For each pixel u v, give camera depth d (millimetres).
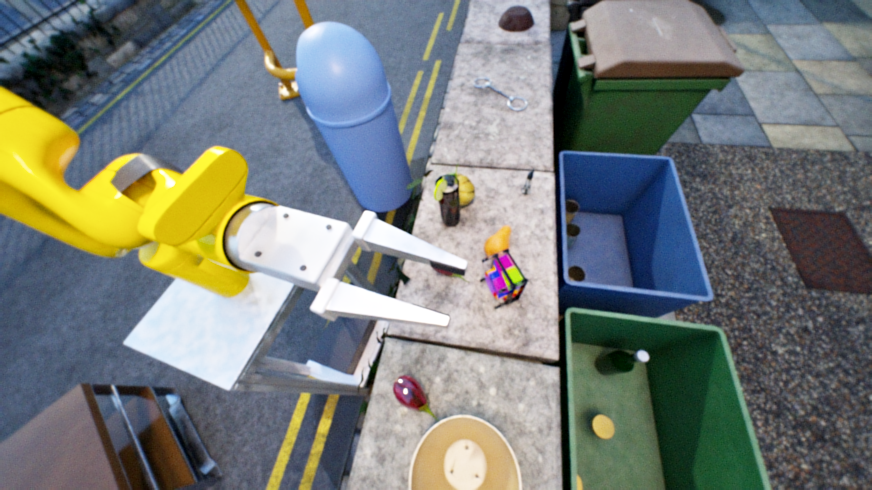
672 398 839
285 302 716
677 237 901
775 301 1565
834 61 2519
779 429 1292
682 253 870
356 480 541
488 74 1160
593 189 1174
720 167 2041
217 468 1363
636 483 835
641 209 1128
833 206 1824
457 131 1003
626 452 872
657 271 981
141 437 1312
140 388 1397
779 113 2253
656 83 1038
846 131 2114
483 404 588
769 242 1736
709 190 1952
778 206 1853
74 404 1135
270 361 1132
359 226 249
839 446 1248
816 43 2663
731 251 1725
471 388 605
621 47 1019
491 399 592
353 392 1278
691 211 1881
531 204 828
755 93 2387
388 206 2011
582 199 1236
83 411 1119
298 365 1316
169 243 199
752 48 2697
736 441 631
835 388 1352
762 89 2406
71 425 1098
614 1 1188
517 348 638
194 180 204
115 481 999
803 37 2724
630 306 891
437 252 237
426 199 866
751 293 1595
